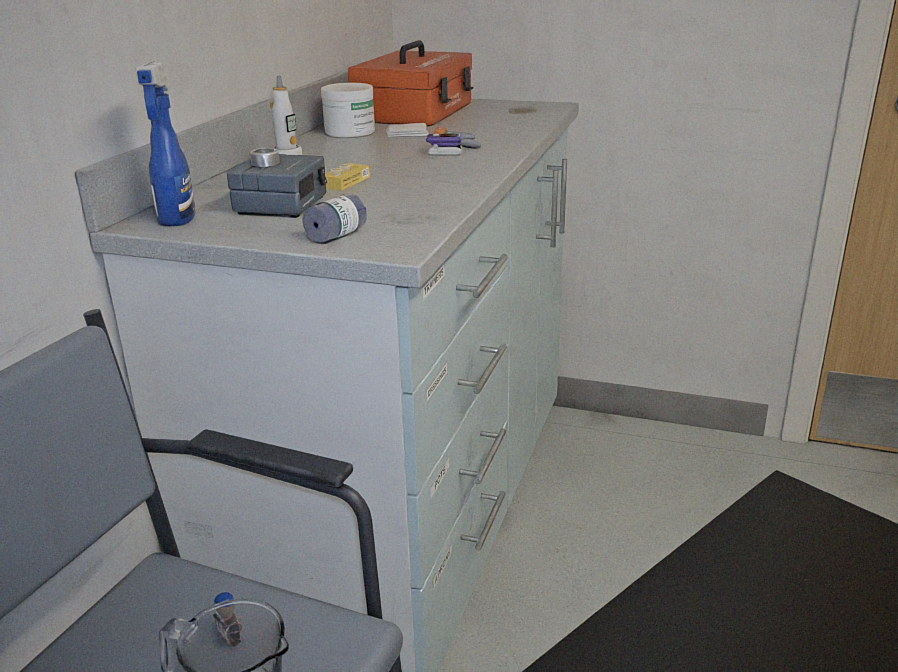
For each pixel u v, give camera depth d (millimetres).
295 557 1412
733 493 2139
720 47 1997
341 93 1715
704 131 2084
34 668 1066
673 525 2031
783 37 1949
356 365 1209
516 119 1885
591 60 2096
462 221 1262
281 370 1256
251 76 1611
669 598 1788
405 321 1157
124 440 1145
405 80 1809
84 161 1226
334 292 1169
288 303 1201
